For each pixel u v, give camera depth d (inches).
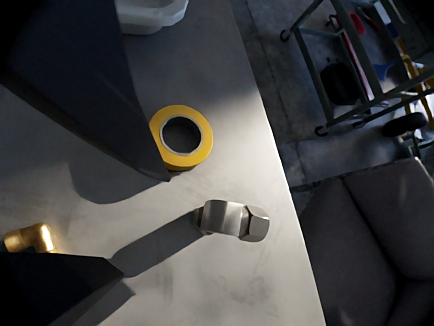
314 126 59.43
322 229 31.00
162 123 8.16
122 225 7.57
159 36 9.77
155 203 8.16
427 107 86.49
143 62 9.20
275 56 59.87
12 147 6.67
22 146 6.81
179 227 8.29
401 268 31.90
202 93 9.96
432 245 27.14
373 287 29.11
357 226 31.69
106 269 2.54
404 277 33.37
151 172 2.18
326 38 62.70
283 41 61.38
